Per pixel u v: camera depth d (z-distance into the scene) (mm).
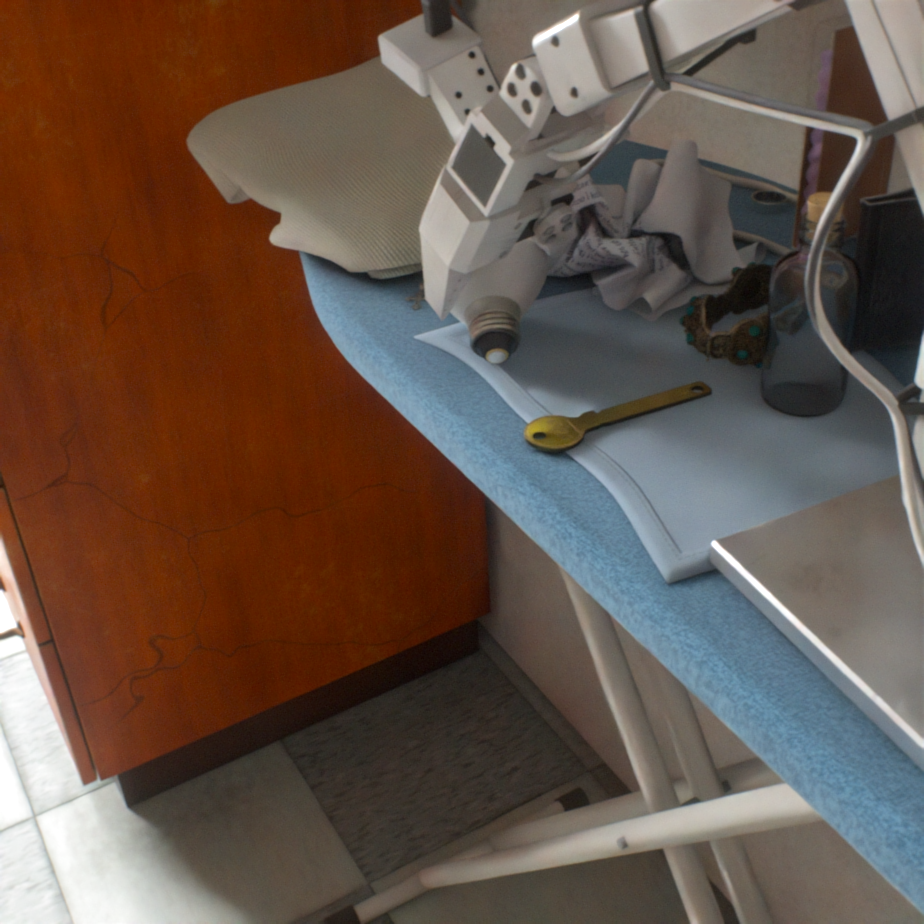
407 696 1610
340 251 709
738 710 439
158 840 1438
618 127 472
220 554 1343
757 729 432
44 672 1315
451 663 1656
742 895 853
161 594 1328
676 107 979
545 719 1565
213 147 851
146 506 1265
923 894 379
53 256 1090
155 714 1404
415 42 561
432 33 559
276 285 1219
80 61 1023
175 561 1317
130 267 1132
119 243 1116
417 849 1411
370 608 1500
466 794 1473
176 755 1479
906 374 602
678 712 853
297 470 1342
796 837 1174
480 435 577
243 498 1323
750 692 436
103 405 1185
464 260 565
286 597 1422
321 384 1304
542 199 567
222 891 1376
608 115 1063
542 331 653
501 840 1345
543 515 531
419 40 561
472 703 1594
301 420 1313
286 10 1092
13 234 1063
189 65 1071
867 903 1105
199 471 1277
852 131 392
